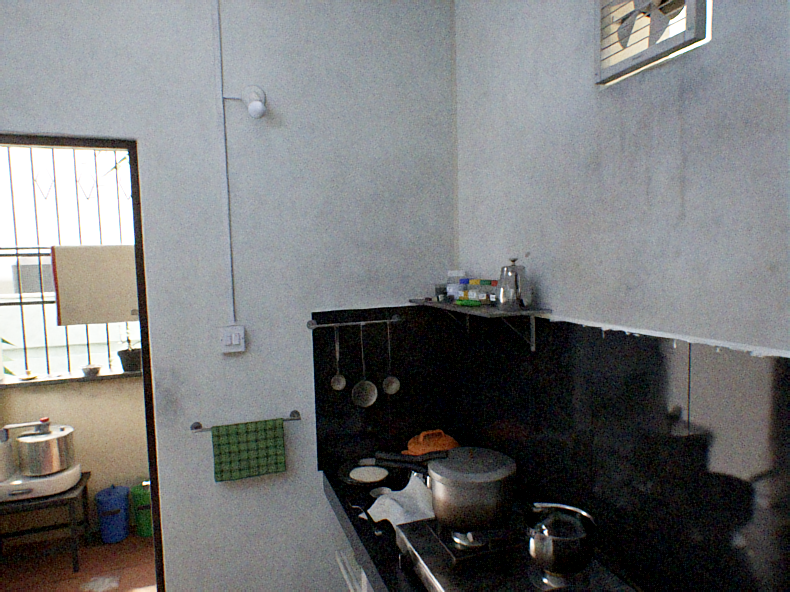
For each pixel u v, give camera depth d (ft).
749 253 3.340
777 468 3.233
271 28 6.340
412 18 6.923
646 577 4.284
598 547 4.815
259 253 6.465
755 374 3.334
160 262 6.098
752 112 3.276
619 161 4.343
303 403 6.771
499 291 5.331
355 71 6.716
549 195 5.249
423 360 7.285
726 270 3.495
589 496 4.896
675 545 3.993
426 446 6.730
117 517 10.078
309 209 6.634
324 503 6.953
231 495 6.543
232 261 6.364
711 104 3.535
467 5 6.628
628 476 4.415
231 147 6.276
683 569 3.934
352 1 6.645
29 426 9.195
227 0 6.156
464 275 6.743
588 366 4.817
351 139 6.756
